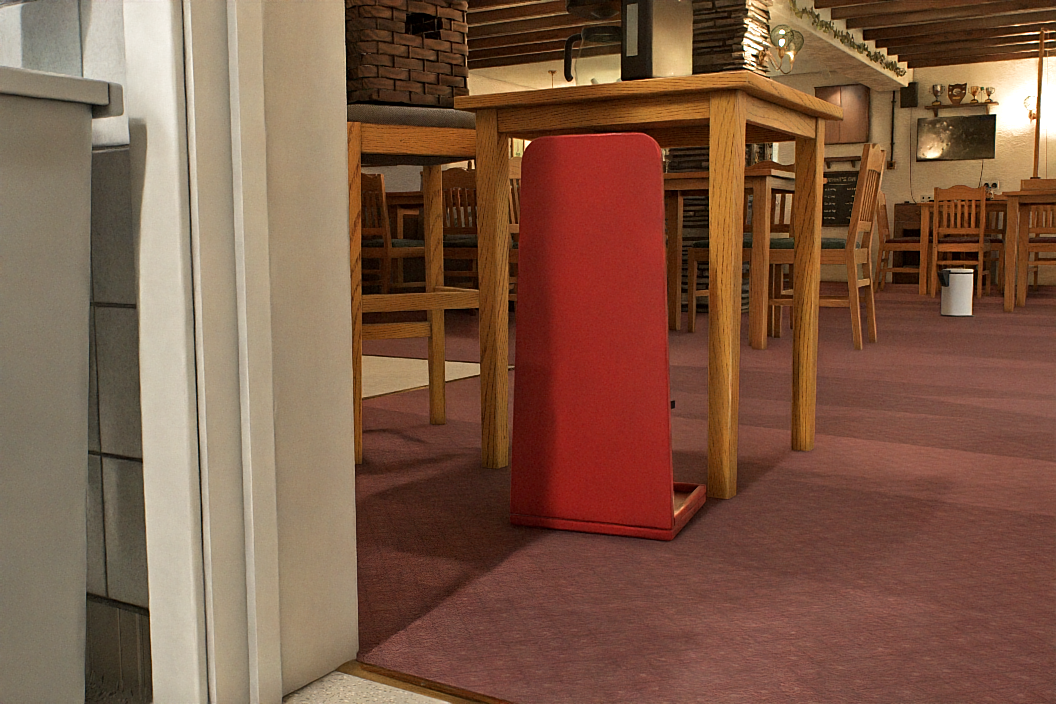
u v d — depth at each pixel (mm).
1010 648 1179
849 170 10939
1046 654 1162
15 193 841
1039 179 6274
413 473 2077
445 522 1717
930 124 10398
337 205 1091
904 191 10671
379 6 2125
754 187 4286
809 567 1472
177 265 933
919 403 2922
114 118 982
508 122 2022
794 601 1335
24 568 878
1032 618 1272
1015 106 10073
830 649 1178
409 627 1252
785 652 1170
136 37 934
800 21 7328
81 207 894
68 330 893
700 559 1512
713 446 1860
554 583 1410
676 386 3280
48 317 876
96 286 1018
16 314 851
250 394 984
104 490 1042
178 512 963
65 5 1005
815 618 1275
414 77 2212
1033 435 2443
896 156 10682
